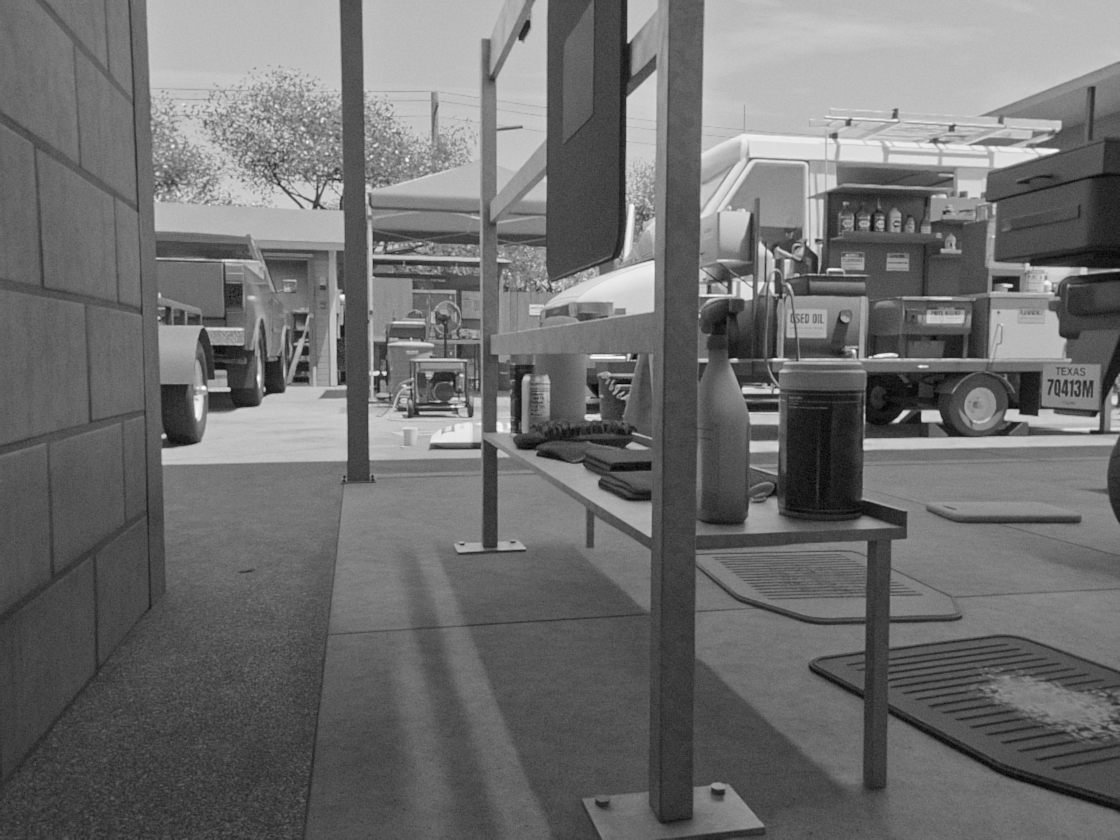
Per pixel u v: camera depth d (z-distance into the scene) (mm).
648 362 3572
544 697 1375
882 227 6109
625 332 1167
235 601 1909
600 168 1243
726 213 5653
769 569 2168
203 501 3204
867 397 6843
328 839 977
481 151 2331
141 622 1763
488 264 2349
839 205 6167
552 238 1553
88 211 1467
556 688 1412
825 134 8225
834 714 1319
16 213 1160
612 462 1472
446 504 3146
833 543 2518
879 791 1090
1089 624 1779
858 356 5630
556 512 2992
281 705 1345
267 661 1537
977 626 1756
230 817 1025
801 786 1099
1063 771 1131
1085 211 1990
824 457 1110
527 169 1819
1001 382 5883
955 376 5868
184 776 1124
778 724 1281
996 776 1134
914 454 4826
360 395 3664
